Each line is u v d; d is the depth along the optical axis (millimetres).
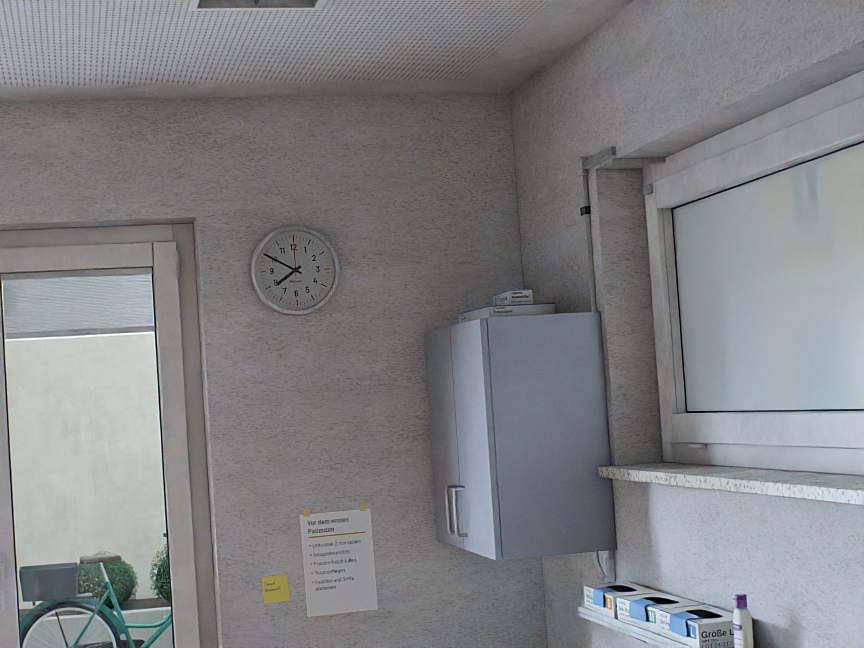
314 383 4409
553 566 4427
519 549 3827
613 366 3884
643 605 3366
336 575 4388
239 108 4408
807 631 2878
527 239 4511
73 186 4284
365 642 4397
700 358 3686
